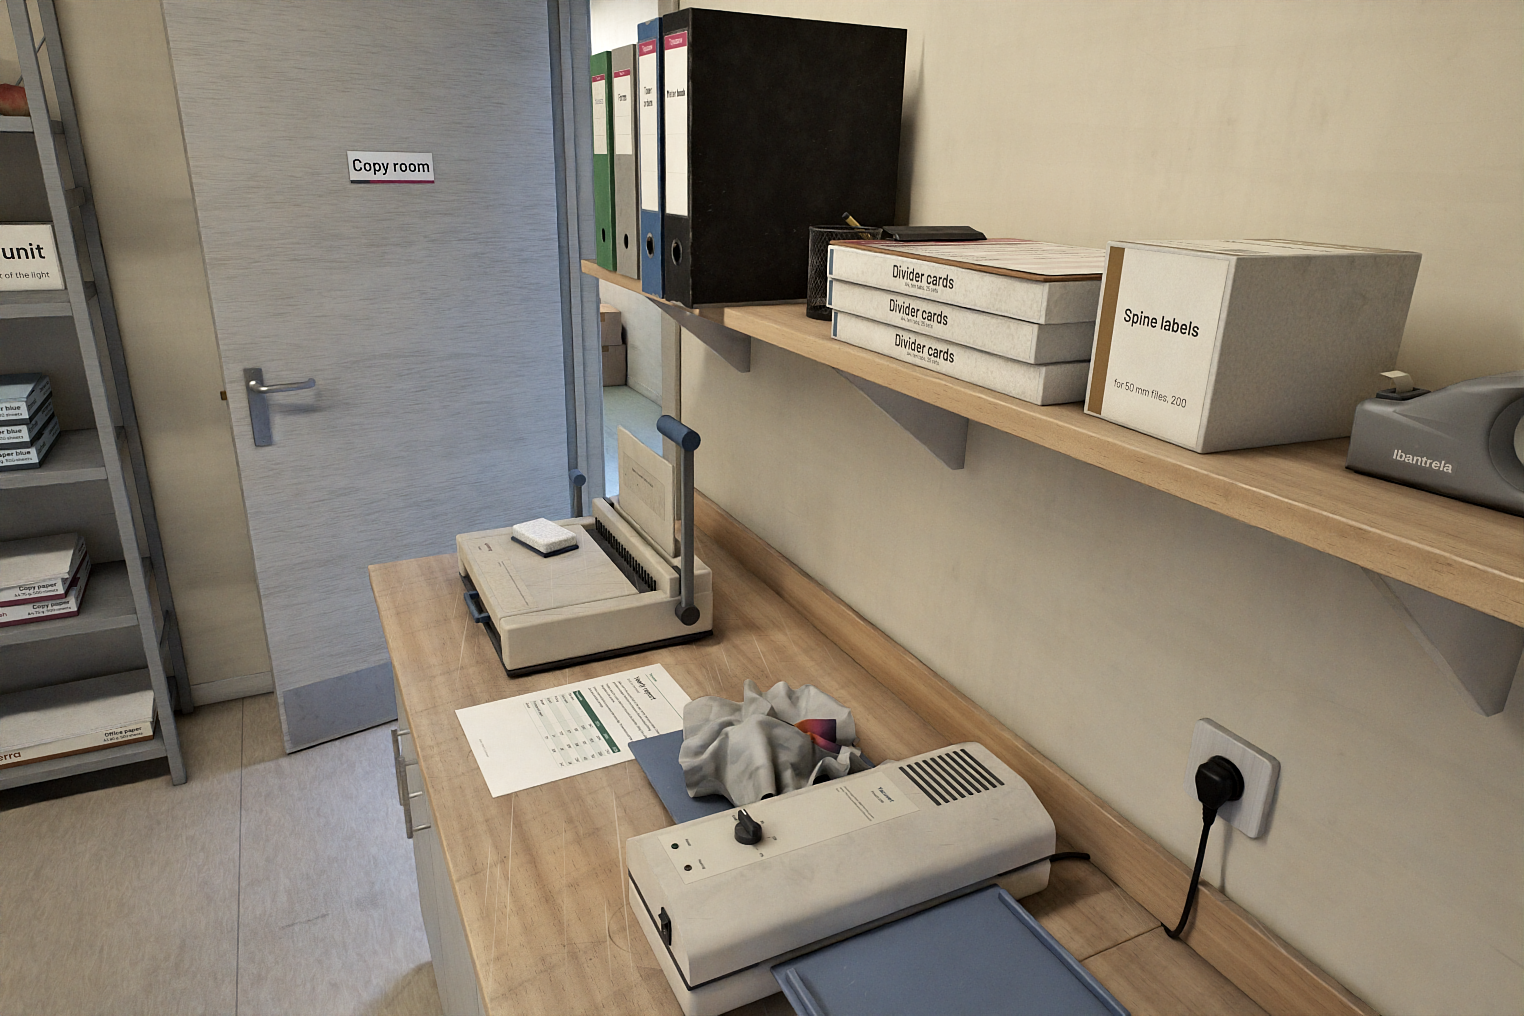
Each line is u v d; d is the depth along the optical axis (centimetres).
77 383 252.9
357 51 230.1
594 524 175.0
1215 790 87.3
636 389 695.1
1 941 203.4
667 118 111.1
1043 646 111.0
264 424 239.7
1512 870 69.0
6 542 247.7
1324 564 78.9
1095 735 105.3
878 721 129.8
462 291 261.8
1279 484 54.6
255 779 257.5
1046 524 108.0
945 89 114.0
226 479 275.8
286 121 225.0
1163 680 95.7
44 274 227.9
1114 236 94.1
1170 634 94.2
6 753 238.8
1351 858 80.1
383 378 255.2
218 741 273.6
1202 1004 86.9
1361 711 77.7
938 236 95.8
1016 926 89.3
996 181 108.1
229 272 226.4
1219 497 56.0
